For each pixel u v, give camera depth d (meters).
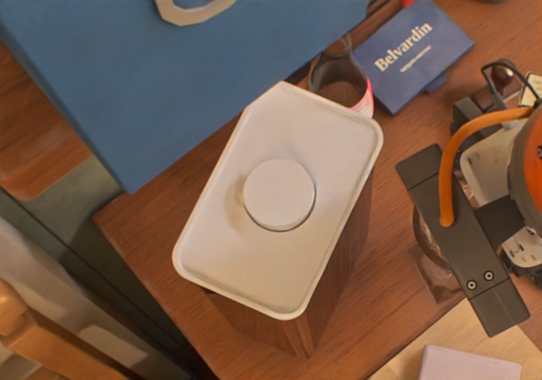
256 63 0.206
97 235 0.945
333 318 0.863
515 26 0.931
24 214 0.807
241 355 0.854
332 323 0.862
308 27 0.209
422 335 0.855
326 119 0.650
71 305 0.905
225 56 0.193
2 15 0.137
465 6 0.936
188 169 0.895
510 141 0.601
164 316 1.319
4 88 0.223
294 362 0.853
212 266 0.625
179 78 0.187
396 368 0.848
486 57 0.923
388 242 0.880
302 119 0.650
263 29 0.195
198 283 0.619
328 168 0.642
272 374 0.851
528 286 0.871
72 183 0.821
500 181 0.625
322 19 0.210
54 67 0.156
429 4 0.921
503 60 0.851
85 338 1.008
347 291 0.869
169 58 0.179
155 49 0.173
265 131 0.648
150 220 0.883
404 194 0.891
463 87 0.916
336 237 0.626
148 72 0.177
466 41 0.912
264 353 0.855
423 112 0.910
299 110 0.651
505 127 0.621
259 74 0.211
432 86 0.909
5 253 0.726
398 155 0.900
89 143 0.185
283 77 0.221
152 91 0.184
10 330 0.716
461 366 0.828
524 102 0.820
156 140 0.202
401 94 0.899
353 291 0.869
